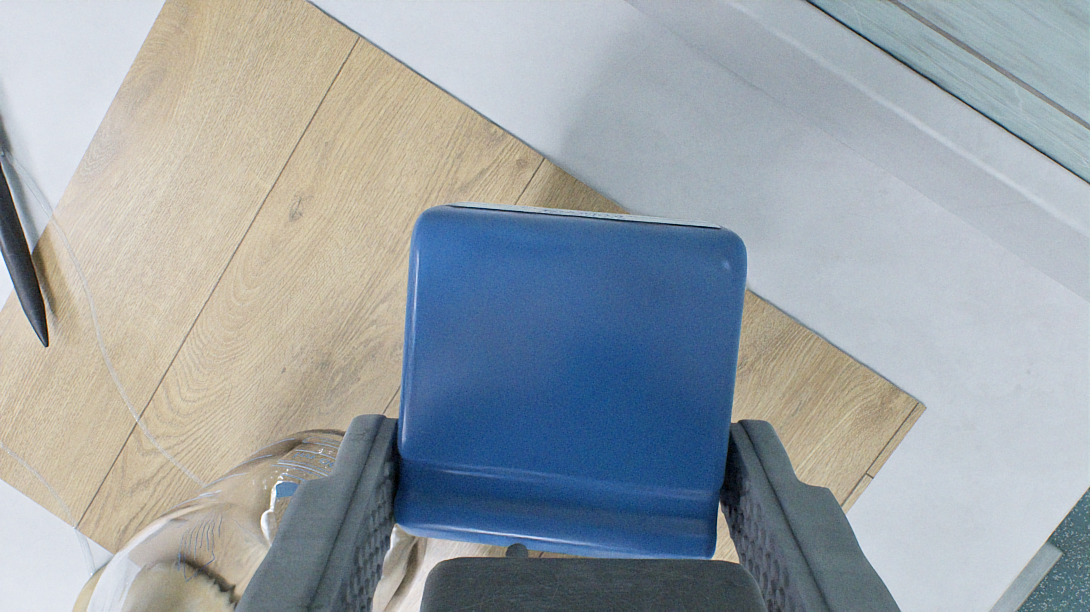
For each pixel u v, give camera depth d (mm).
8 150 331
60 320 336
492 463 147
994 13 176
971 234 299
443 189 314
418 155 313
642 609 66
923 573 316
